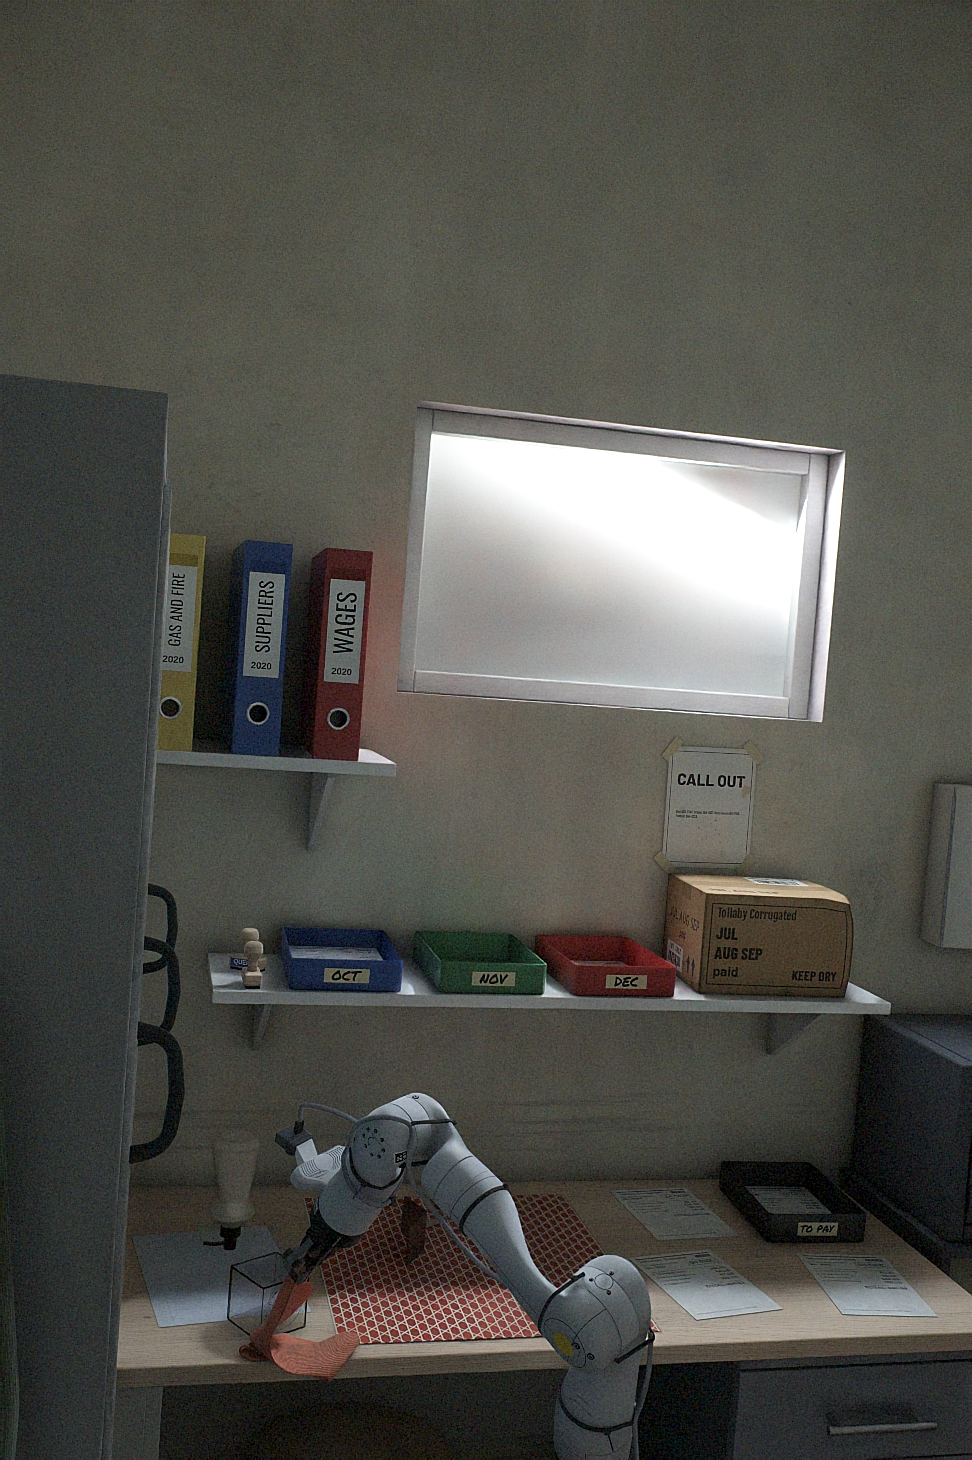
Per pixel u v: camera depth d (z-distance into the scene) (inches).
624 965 96.20
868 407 100.22
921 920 103.76
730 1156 101.42
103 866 30.94
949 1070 91.26
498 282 93.55
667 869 98.74
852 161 98.76
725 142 96.54
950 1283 86.04
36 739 30.44
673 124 95.62
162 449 30.67
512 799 96.01
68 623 30.45
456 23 91.84
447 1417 95.20
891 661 101.88
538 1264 84.10
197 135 88.58
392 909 94.58
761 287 97.80
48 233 86.92
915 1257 89.62
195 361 89.41
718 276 97.04
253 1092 93.20
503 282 93.63
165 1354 70.38
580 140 94.22
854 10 98.09
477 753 95.25
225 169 89.09
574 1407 62.01
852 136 98.64
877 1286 84.66
